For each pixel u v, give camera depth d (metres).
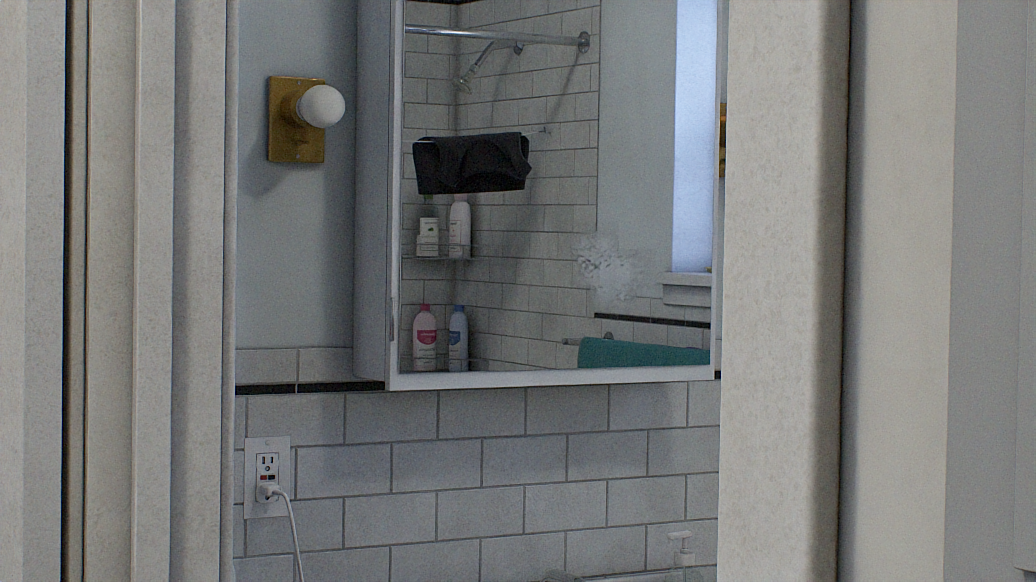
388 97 2.544
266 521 2.586
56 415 1.538
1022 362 0.595
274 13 2.567
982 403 0.616
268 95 2.567
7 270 1.542
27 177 1.514
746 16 0.743
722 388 0.758
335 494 2.639
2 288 1.551
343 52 2.623
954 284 0.628
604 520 2.877
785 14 0.722
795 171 0.717
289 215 2.590
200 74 1.592
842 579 0.717
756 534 0.738
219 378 1.612
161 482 1.576
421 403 2.704
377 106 2.573
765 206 0.733
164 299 1.571
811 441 0.710
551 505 2.826
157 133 1.562
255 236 2.565
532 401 2.801
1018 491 0.597
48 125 1.524
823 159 0.706
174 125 1.582
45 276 1.527
